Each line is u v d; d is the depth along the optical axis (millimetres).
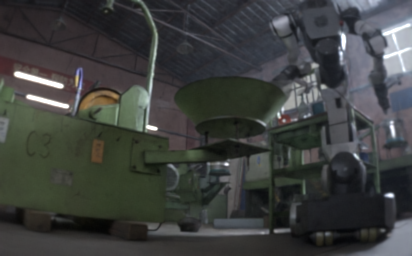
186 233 1949
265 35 8009
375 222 845
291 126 2027
